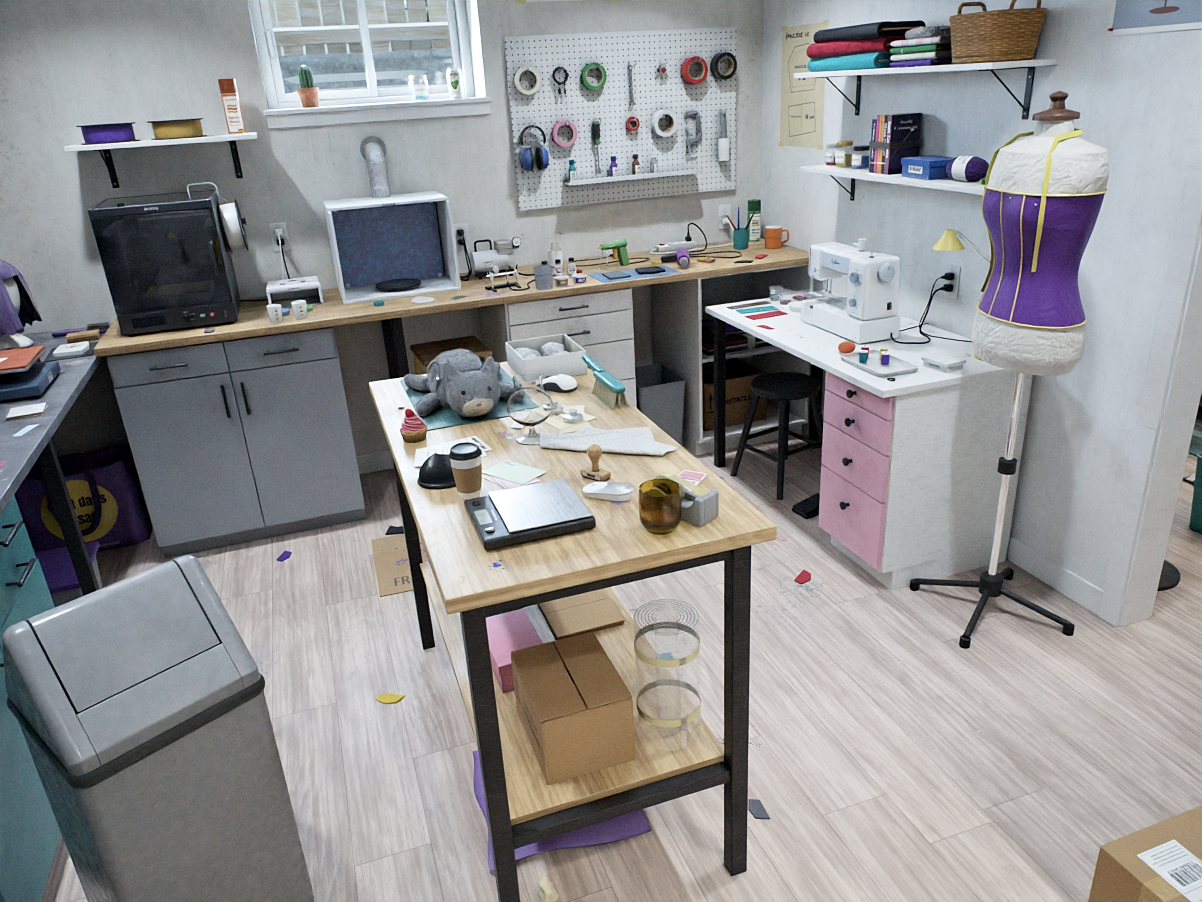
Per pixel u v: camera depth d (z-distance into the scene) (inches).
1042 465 116.32
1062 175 86.94
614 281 144.53
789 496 147.38
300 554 138.06
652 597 121.01
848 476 119.88
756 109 166.85
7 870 70.78
